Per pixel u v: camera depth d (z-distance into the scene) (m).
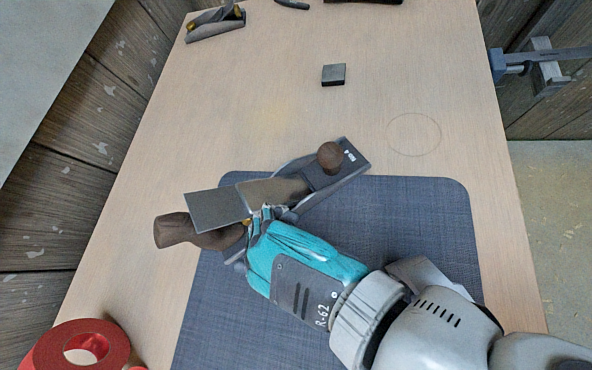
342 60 0.377
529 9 0.543
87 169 0.403
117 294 0.325
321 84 0.370
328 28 0.414
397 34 0.367
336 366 0.228
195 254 0.316
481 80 0.301
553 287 0.830
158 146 0.417
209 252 0.310
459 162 0.270
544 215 0.915
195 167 0.375
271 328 0.255
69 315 0.333
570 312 0.795
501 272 0.223
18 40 0.301
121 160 0.462
